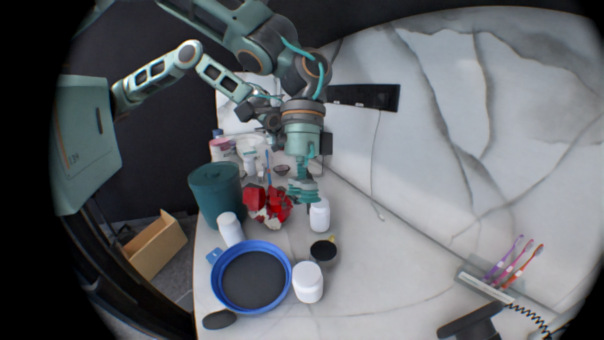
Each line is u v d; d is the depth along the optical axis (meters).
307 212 0.477
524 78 0.153
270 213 0.389
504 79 0.189
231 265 0.261
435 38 0.288
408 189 0.440
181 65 0.263
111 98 0.147
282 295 0.206
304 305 0.215
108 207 0.561
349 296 0.240
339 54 0.602
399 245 0.370
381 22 0.391
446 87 0.303
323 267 0.298
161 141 0.982
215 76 0.328
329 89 0.688
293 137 0.201
